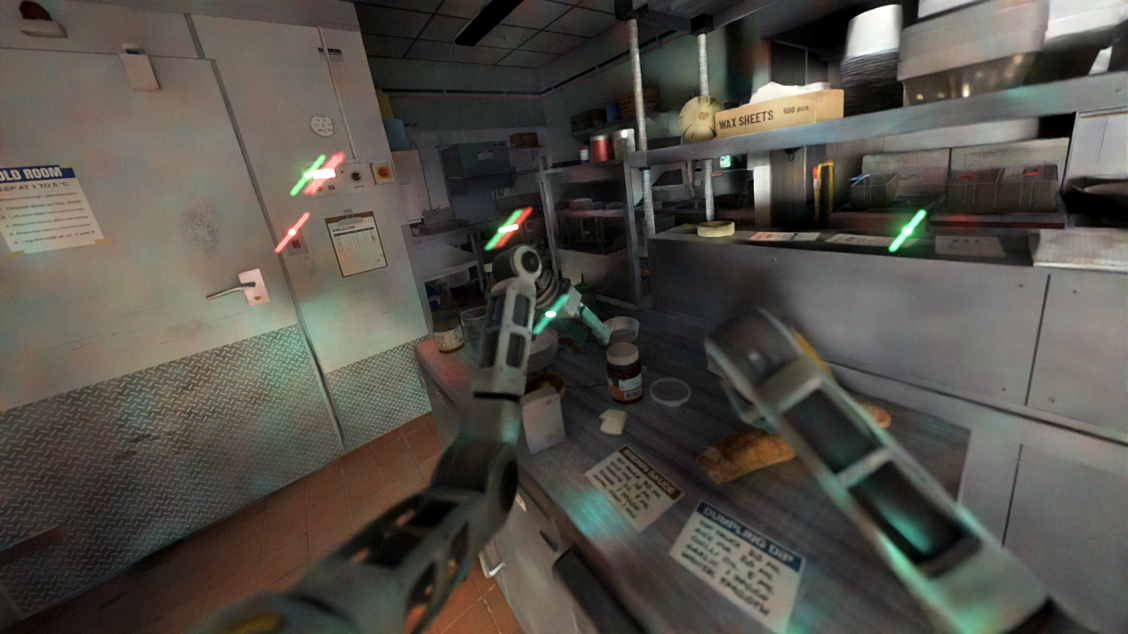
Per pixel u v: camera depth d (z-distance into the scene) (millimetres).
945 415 587
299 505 1677
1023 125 2081
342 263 1854
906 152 2317
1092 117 1858
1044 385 501
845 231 783
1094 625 520
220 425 1612
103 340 1378
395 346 2085
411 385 2162
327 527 1542
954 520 253
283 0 1633
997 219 1601
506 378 488
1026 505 543
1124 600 492
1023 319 500
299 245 1746
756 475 532
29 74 1222
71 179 1296
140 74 1348
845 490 259
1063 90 444
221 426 1614
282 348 1726
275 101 1651
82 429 1365
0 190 1207
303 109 1718
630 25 924
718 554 434
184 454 1547
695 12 1059
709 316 910
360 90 1856
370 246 1928
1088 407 476
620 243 4778
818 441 284
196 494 1583
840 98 730
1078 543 512
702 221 3175
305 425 1814
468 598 1201
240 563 1436
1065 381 485
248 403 1666
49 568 1347
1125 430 457
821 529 447
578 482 564
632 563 440
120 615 1305
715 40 3303
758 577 405
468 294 4550
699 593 400
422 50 4075
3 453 1260
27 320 1266
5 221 1219
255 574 1385
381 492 1684
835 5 1723
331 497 1697
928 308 576
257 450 1703
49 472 1326
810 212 2628
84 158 1310
